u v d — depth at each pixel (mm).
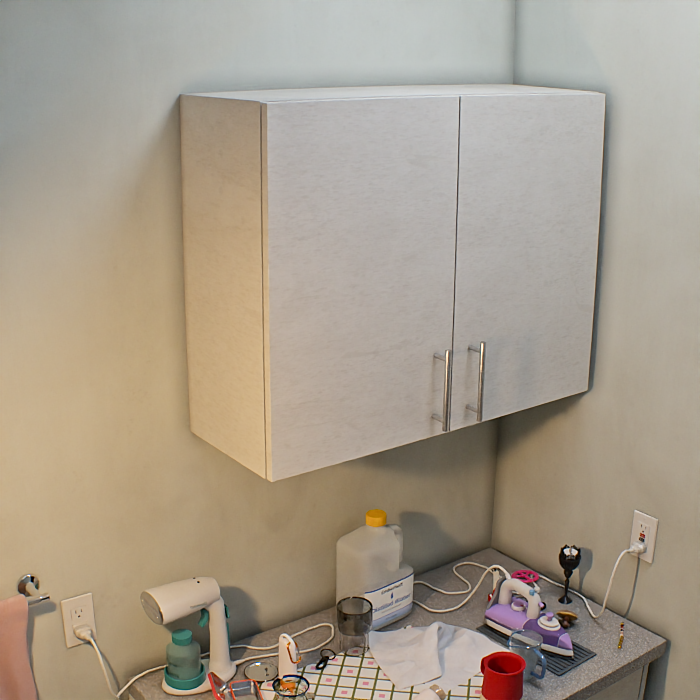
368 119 1832
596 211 2256
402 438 2060
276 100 1735
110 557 2081
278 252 1785
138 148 1916
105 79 1843
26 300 1852
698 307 2119
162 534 2145
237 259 1857
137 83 1883
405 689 2133
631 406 2312
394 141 1878
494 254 2095
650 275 2210
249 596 2323
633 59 2144
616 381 2338
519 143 2068
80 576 2048
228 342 1933
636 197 2206
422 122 1907
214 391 2011
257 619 2353
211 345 1990
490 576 2605
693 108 2043
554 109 2106
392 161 1886
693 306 2129
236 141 1797
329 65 2125
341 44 2130
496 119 2015
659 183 2149
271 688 2132
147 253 1979
